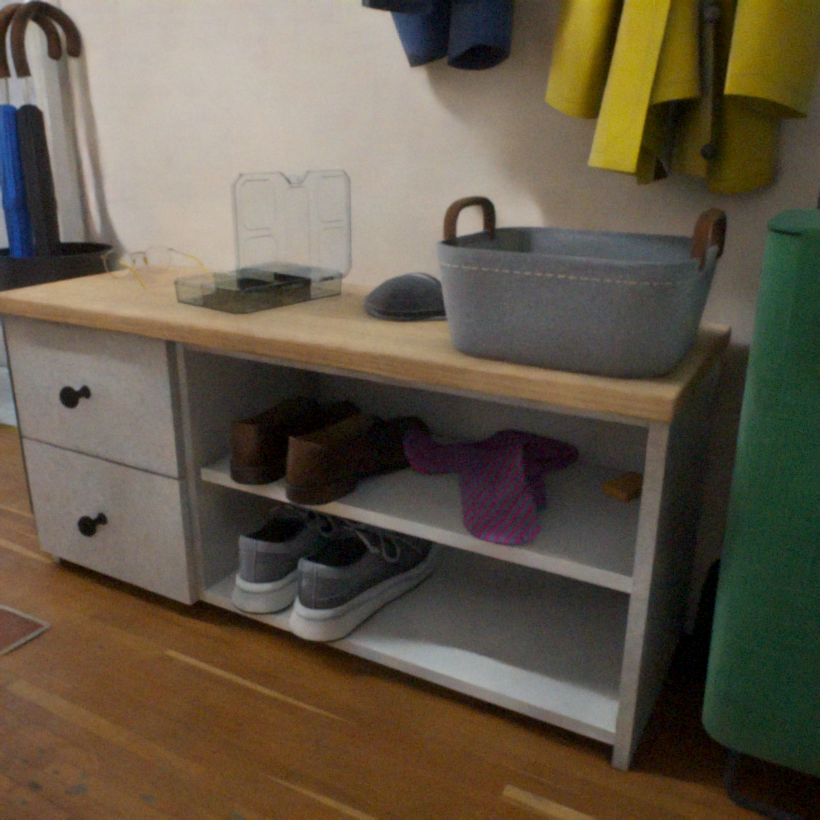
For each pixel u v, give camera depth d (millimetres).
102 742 933
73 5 1386
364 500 1013
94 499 1192
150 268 1385
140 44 1339
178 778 882
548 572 1216
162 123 1363
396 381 898
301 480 981
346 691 1026
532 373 790
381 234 1219
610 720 907
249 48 1239
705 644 973
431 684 1040
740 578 767
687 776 890
